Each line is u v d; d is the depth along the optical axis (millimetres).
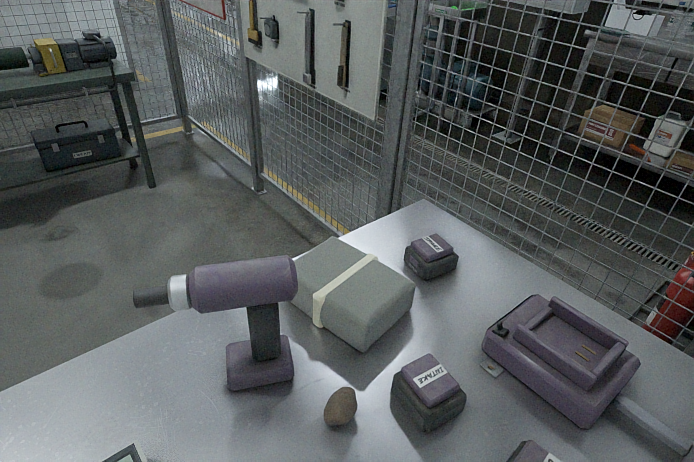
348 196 2772
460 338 740
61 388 632
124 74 2307
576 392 610
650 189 3032
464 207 2736
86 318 1888
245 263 556
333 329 714
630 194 2964
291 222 2519
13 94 2055
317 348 709
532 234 2542
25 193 2619
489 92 3760
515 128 3773
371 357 700
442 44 3586
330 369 678
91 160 2512
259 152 2566
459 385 605
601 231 2617
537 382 645
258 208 2615
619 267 2341
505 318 717
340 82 1686
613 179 3122
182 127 3459
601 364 616
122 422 596
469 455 583
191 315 751
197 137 3332
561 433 615
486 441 600
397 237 956
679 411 652
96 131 2457
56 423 591
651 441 613
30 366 1690
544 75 3751
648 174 3208
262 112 3781
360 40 1571
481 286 845
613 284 2231
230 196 2704
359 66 1622
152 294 534
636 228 2643
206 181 2831
